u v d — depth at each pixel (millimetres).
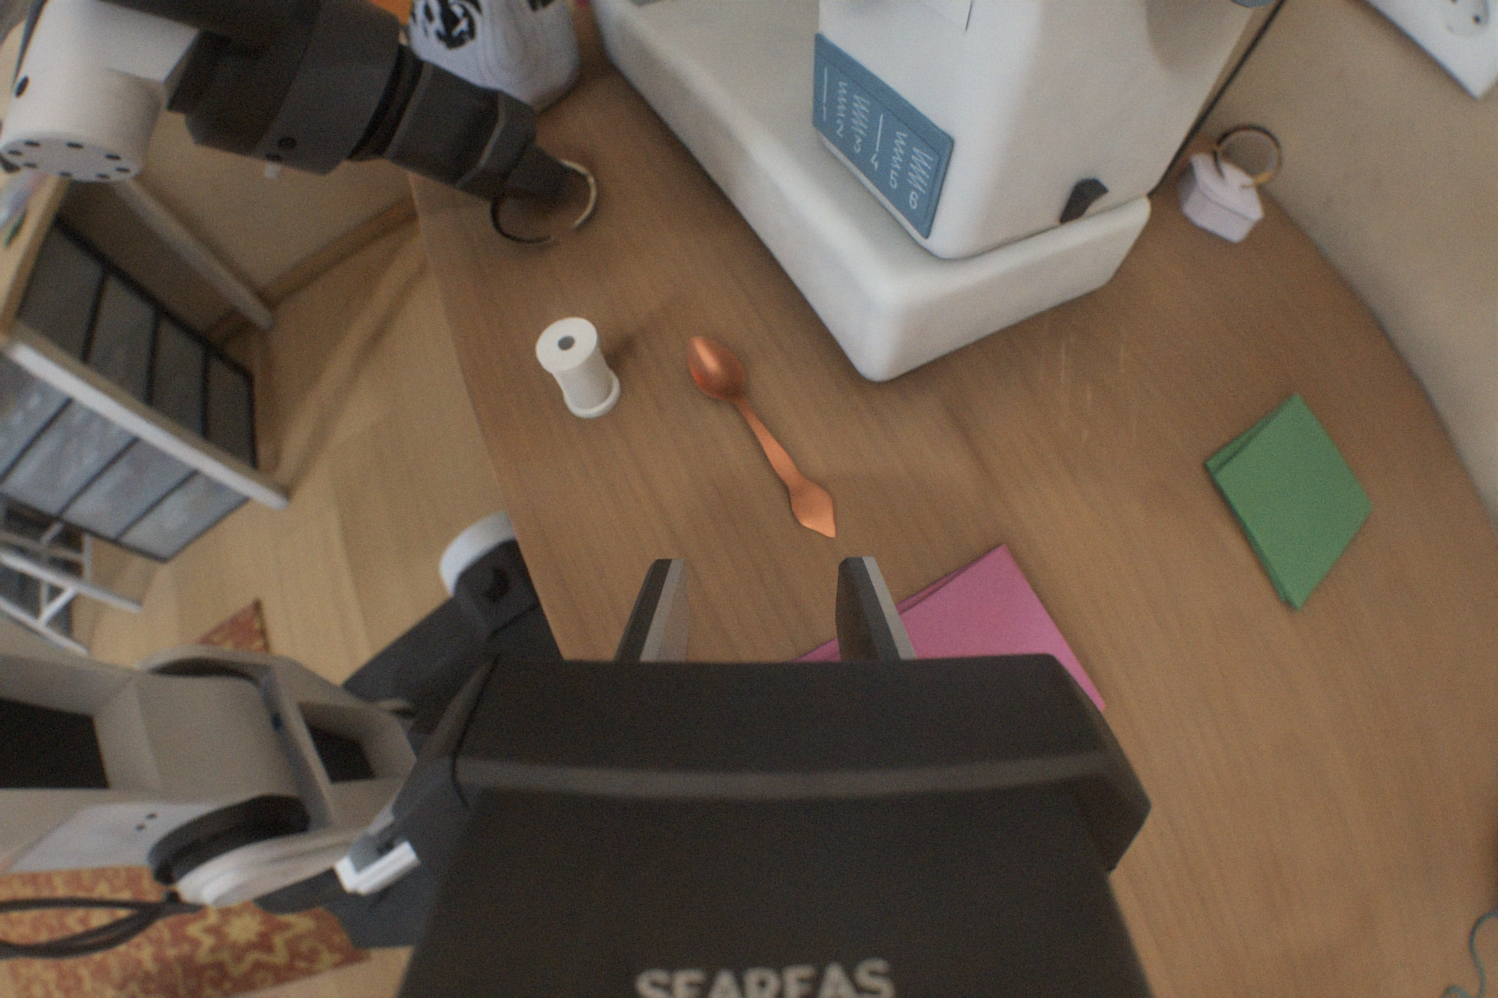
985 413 271
